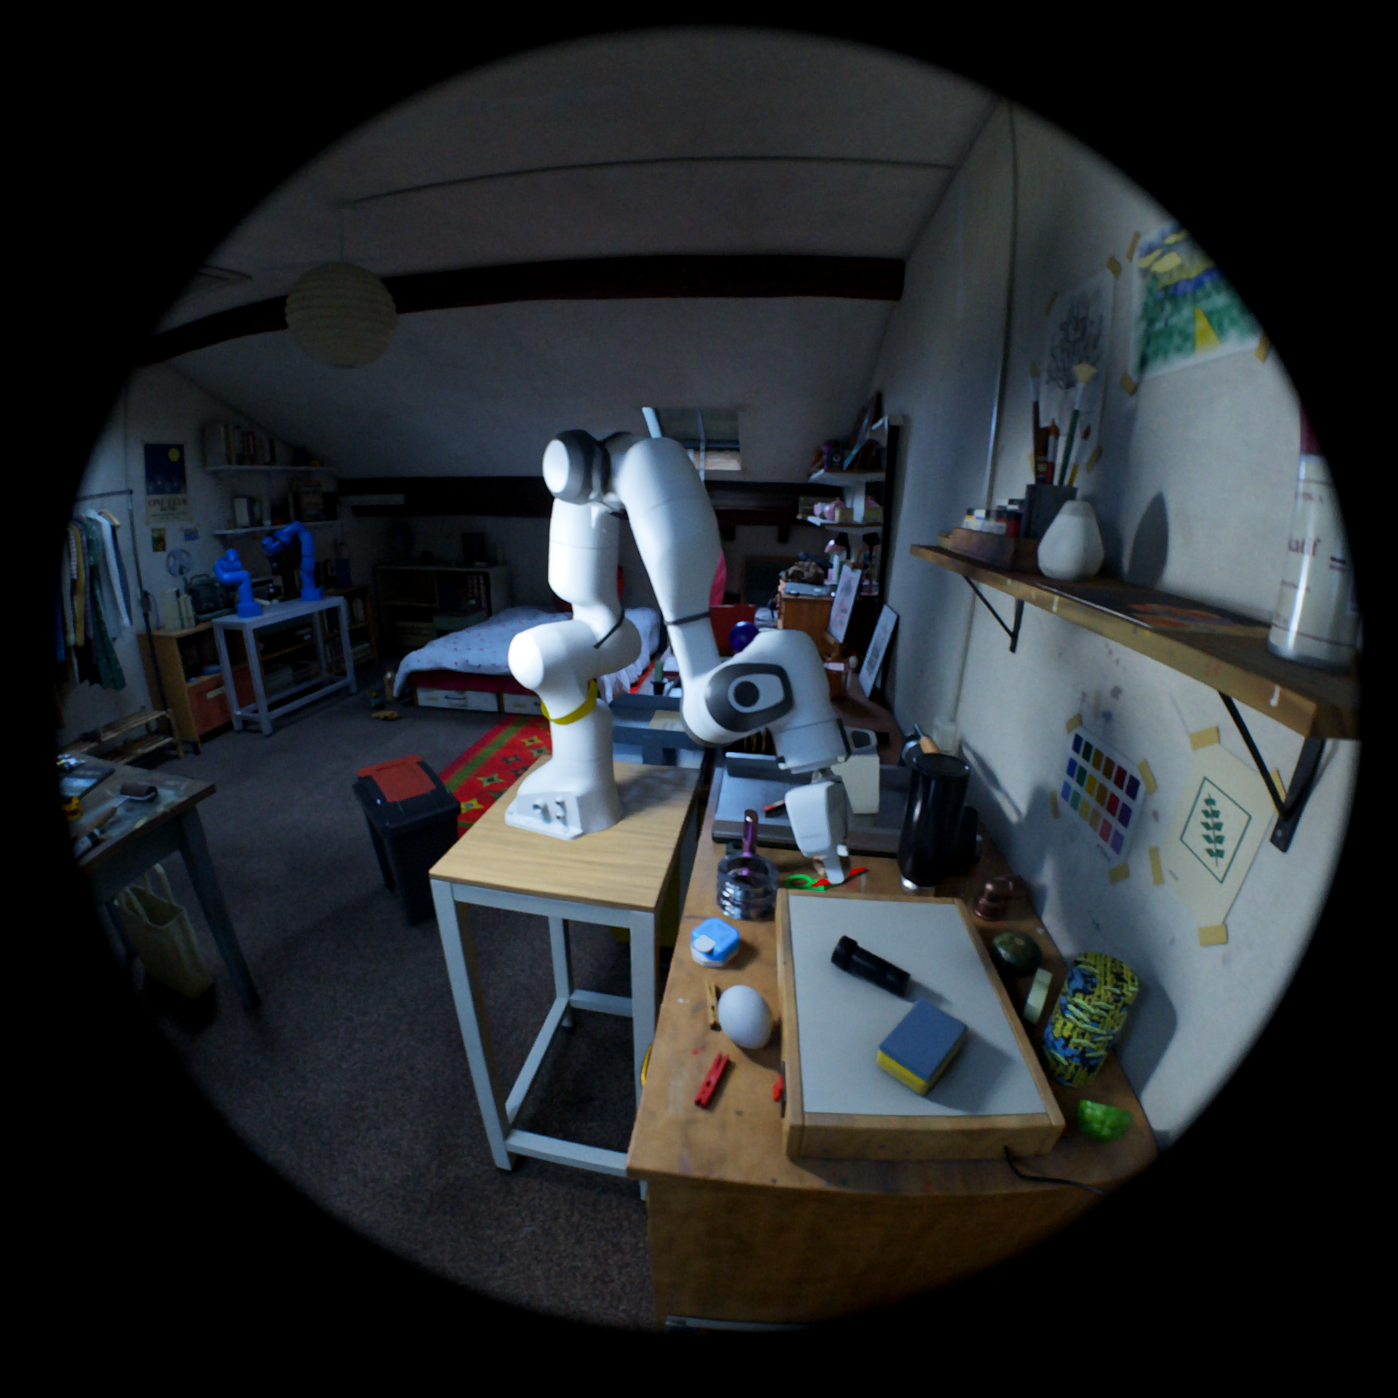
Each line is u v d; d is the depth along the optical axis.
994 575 0.728
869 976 0.692
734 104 1.253
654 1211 0.571
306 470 4.311
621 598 5.199
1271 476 0.472
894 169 1.518
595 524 0.879
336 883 2.140
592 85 1.163
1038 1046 0.664
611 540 0.911
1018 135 0.995
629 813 1.121
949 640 1.518
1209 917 0.528
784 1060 0.613
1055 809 0.895
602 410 3.540
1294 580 0.328
